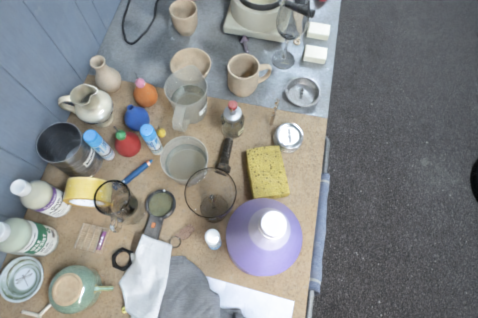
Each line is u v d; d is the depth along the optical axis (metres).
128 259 0.746
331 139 1.826
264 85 0.924
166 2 1.038
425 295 1.528
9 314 0.702
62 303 0.652
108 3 0.975
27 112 0.728
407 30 2.121
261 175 0.777
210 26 1.003
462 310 1.505
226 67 0.940
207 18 1.015
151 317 0.682
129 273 0.725
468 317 1.494
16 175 0.733
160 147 0.810
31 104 0.736
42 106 0.774
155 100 0.872
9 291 0.708
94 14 0.914
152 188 0.809
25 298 0.694
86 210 0.788
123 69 0.942
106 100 0.805
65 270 0.683
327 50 0.971
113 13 1.016
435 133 1.844
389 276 1.558
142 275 0.710
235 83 0.842
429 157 1.789
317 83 0.902
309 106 0.900
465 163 1.777
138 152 0.845
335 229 1.640
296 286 0.727
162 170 0.827
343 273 1.562
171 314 0.686
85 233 0.763
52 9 0.743
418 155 1.793
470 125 1.865
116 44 0.975
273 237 0.486
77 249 0.754
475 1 2.219
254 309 0.709
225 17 1.017
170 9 0.919
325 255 1.593
